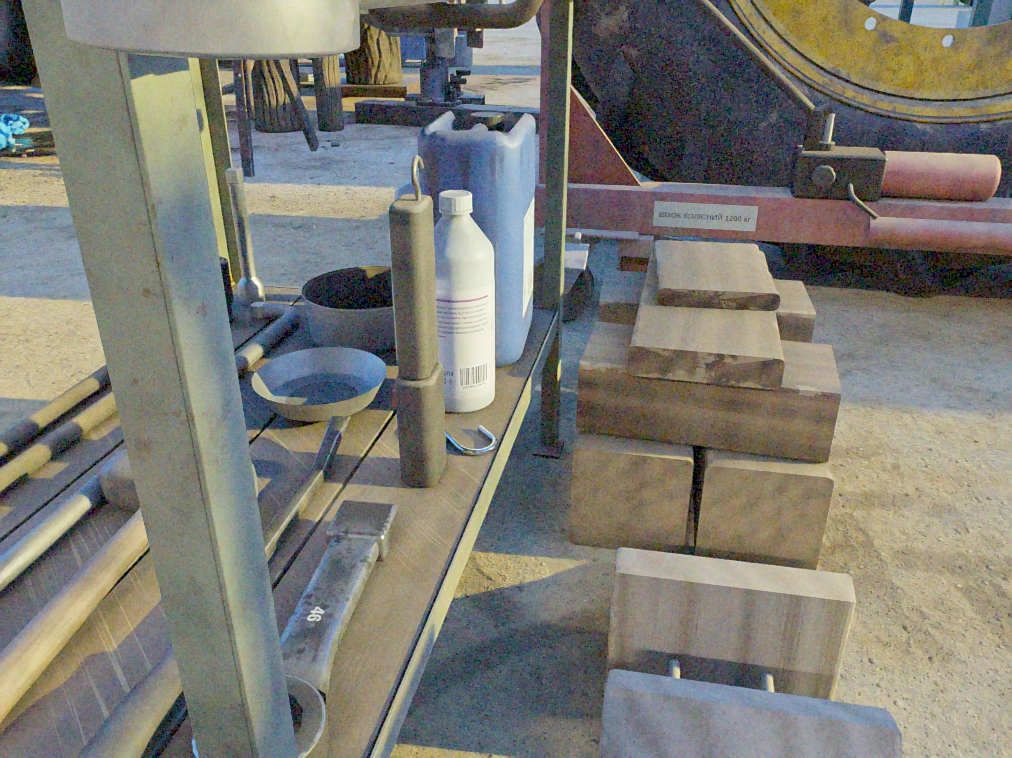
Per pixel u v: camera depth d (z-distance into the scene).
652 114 1.760
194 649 0.325
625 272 1.333
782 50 1.690
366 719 0.543
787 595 0.681
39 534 0.691
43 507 0.767
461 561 0.711
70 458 0.837
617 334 1.102
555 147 1.119
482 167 0.912
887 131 1.686
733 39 1.515
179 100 0.250
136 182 0.241
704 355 0.956
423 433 0.759
